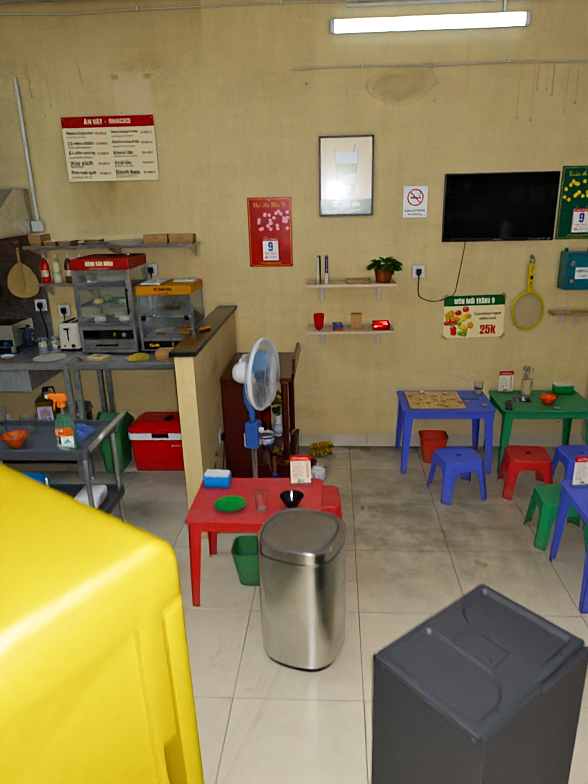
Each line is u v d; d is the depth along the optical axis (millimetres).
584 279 3895
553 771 1726
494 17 3542
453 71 3672
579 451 3729
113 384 4467
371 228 4000
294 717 2190
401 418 4384
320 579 2244
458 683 1559
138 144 3902
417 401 4024
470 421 4405
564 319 4125
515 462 3625
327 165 3874
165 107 3829
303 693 2296
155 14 3662
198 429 3129
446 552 3169
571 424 4283
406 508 3616
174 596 1023
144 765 1059
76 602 859
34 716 850
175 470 4173
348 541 3289
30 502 1108
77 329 4039
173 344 3935
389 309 4170
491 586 2888
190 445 3161
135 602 951
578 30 3565
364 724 2156
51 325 4340
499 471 3898
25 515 1064
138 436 4080
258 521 2636
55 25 3712
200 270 4155
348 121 3796
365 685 2326
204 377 3260
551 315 4121
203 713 2217
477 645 1671
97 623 895
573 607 2731
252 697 2283
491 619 1789
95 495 2704
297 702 2255
